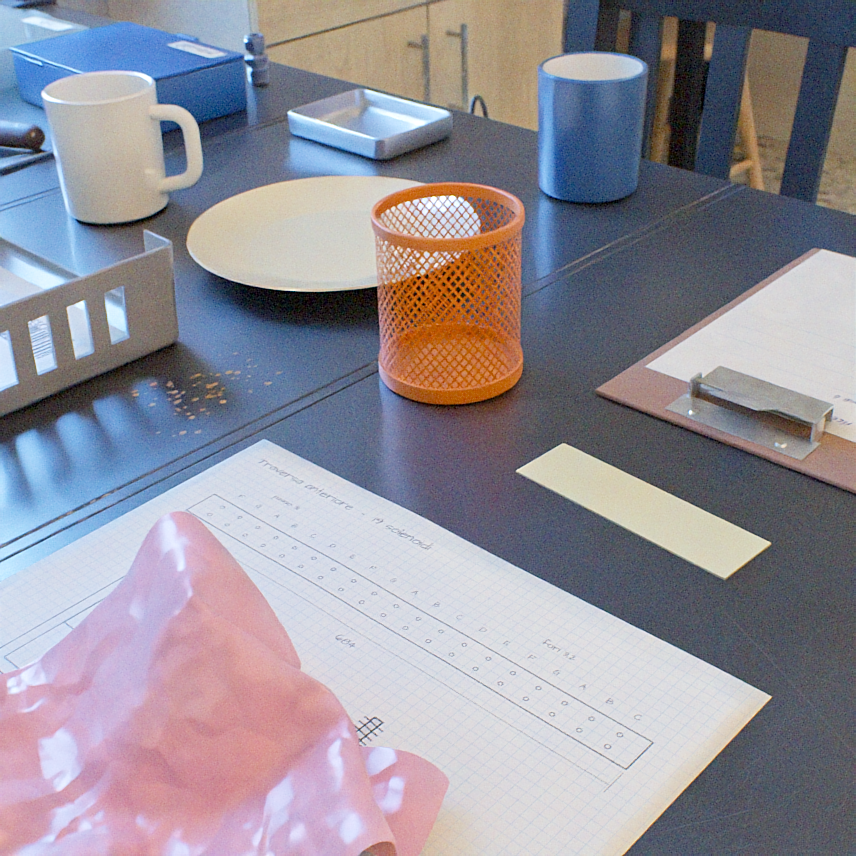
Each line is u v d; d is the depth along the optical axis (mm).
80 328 773
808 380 694
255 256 853
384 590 552
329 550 578
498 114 2329
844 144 3218
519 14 2275
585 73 954
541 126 928
